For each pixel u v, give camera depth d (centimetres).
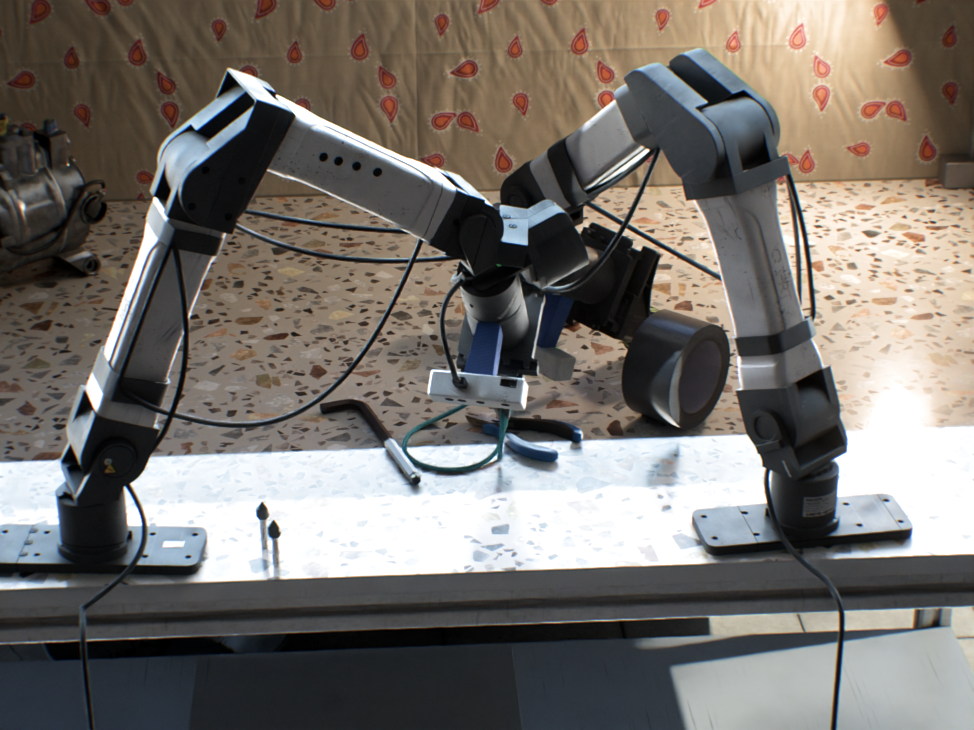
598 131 196.2
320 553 193.0
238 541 195.1
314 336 235.5
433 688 248.7
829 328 236.5
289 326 237.9
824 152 275.9
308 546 194.2
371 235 262.1
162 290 182.1
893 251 256.4
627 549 193.3
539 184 203.0
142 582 188.7
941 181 276.0
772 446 189.6
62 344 234.0
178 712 285.6
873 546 193.5
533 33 266.4
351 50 265.9
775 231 188.3
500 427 208.3
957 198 272.2
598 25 266.4
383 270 252.2
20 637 191.4
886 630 302.7
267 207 270.9
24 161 239.4
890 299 243.5
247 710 245.0
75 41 263.3
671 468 207.2
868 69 271.2
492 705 245.5
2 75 264.7
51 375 226.9
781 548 192.9
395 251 257.5
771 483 194.2
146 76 265.8
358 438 213.4
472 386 194.4
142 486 204.6
